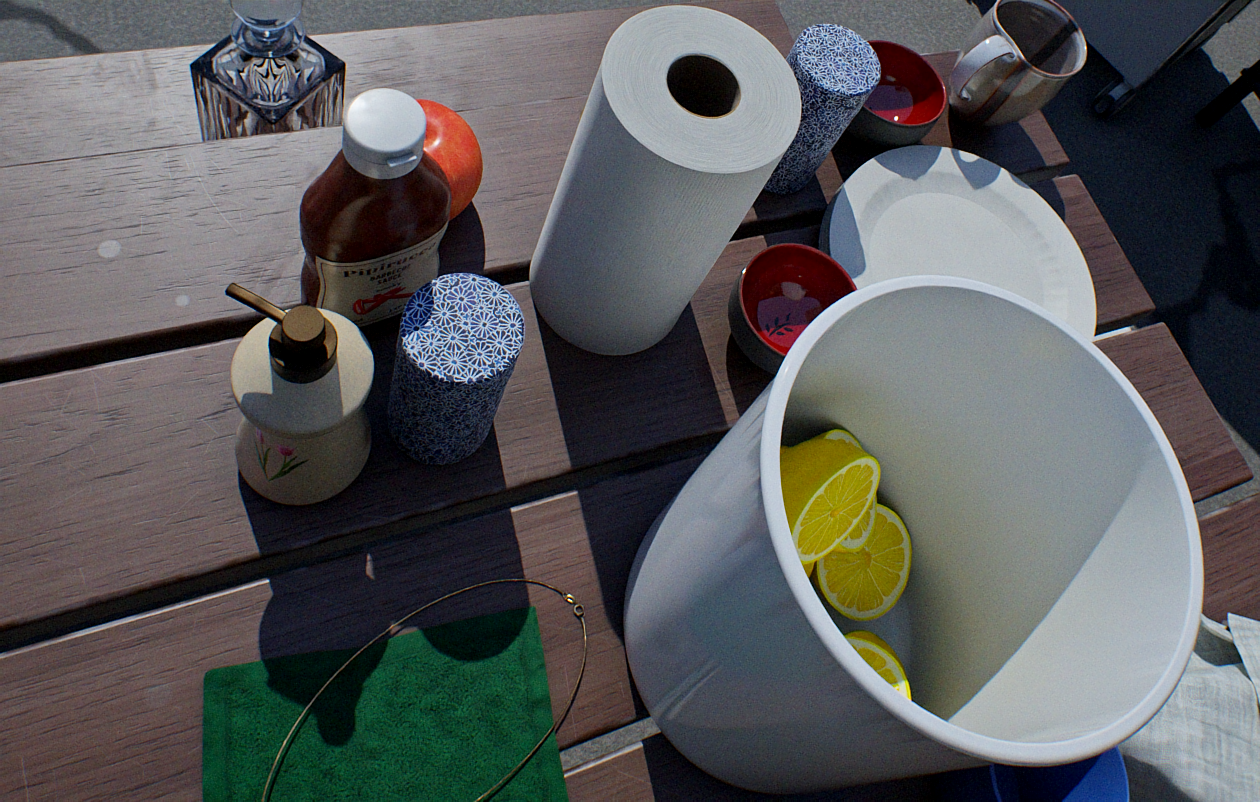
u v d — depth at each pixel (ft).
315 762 1.810
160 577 1.900
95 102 3.371
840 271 2.466
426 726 1.885
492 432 2.210
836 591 2.096
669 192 1.832
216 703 1.813
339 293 2.033
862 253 2.637
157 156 2.316
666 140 1.784
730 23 1.971
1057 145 3.151
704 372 2.424
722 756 1.824
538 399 2.277
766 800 1.994
